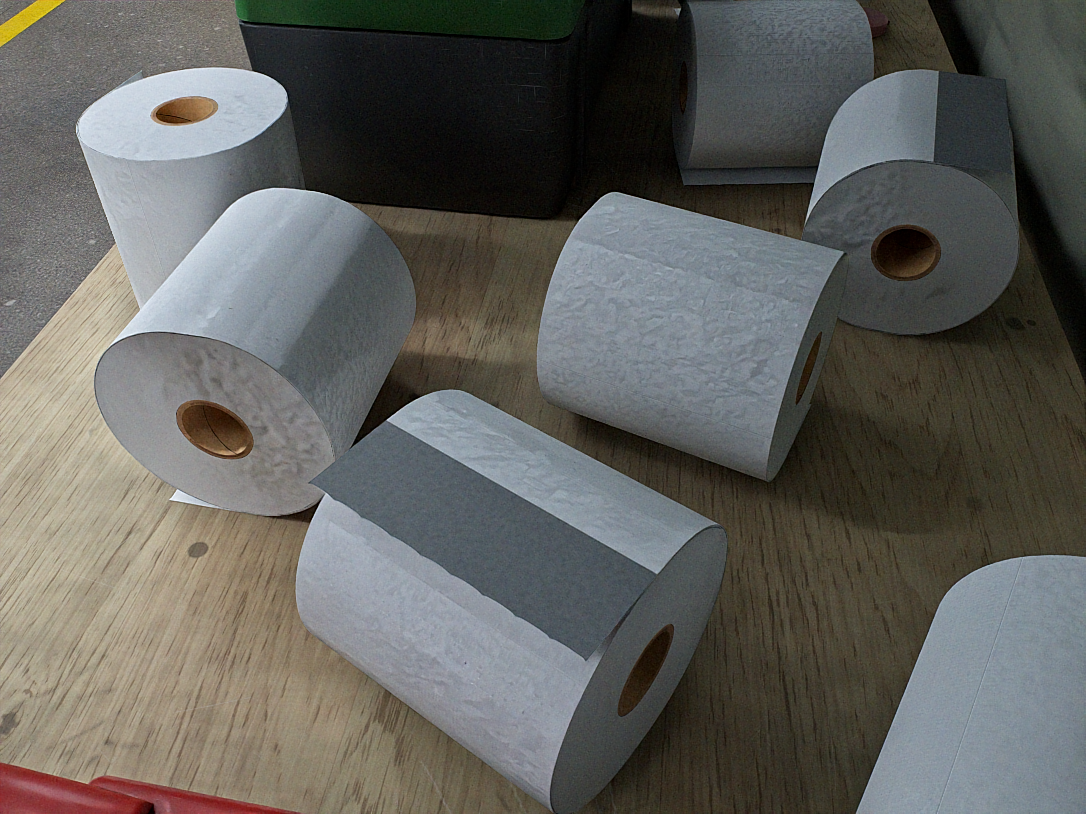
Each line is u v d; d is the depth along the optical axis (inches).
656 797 13.68
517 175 24.16
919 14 35.37
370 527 12.47
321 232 17.15
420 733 14.44
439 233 24.62
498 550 11.63
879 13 34.15
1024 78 31.13
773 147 24.91
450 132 23.63
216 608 16.15
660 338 16.11
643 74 31.61
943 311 20.64
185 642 15.66
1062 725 9.95
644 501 12.47
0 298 39.08
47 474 18.47
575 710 10.92
